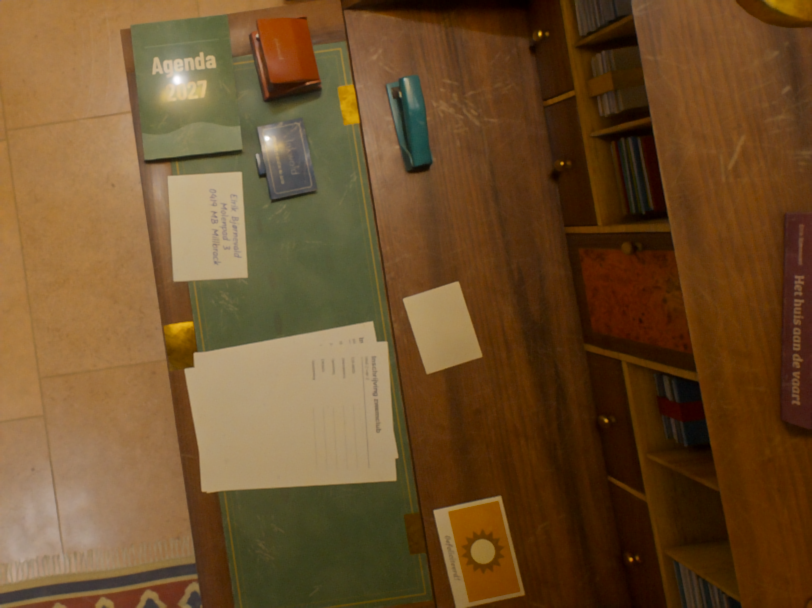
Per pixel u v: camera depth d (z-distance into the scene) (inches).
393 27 34.74
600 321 32.26
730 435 22.20
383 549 33.65
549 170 34.41
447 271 34.21
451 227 34.30
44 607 62.59
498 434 33.87
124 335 63.85
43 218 64.32
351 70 34.68
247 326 34.14
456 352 34.01
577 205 32.81
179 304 34.20
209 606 33.58
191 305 34.20
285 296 34.19
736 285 22.40
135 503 63.19
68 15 65.13
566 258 34.22
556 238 34.27
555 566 33.59
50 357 63.77
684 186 22.54
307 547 33.67
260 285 34.22
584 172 31.86
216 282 34.24
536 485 33.76
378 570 33.61
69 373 63.75
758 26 22.76
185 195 34.36
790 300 22.08
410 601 33.54
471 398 33.94
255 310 34.17
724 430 22.20
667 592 30.52
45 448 63.42
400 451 33.84
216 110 33.88
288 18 32.23
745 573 22.02
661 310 27.94
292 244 34.30
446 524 33.64
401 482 33.78
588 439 33.85
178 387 34.03
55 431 63.48
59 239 64.23
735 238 22.46
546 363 34.01
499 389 33.96
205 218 34.31
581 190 32.30
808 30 22.75
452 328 34.06
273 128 33.97
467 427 33.88
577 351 34.03
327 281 34.21
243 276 34.18
